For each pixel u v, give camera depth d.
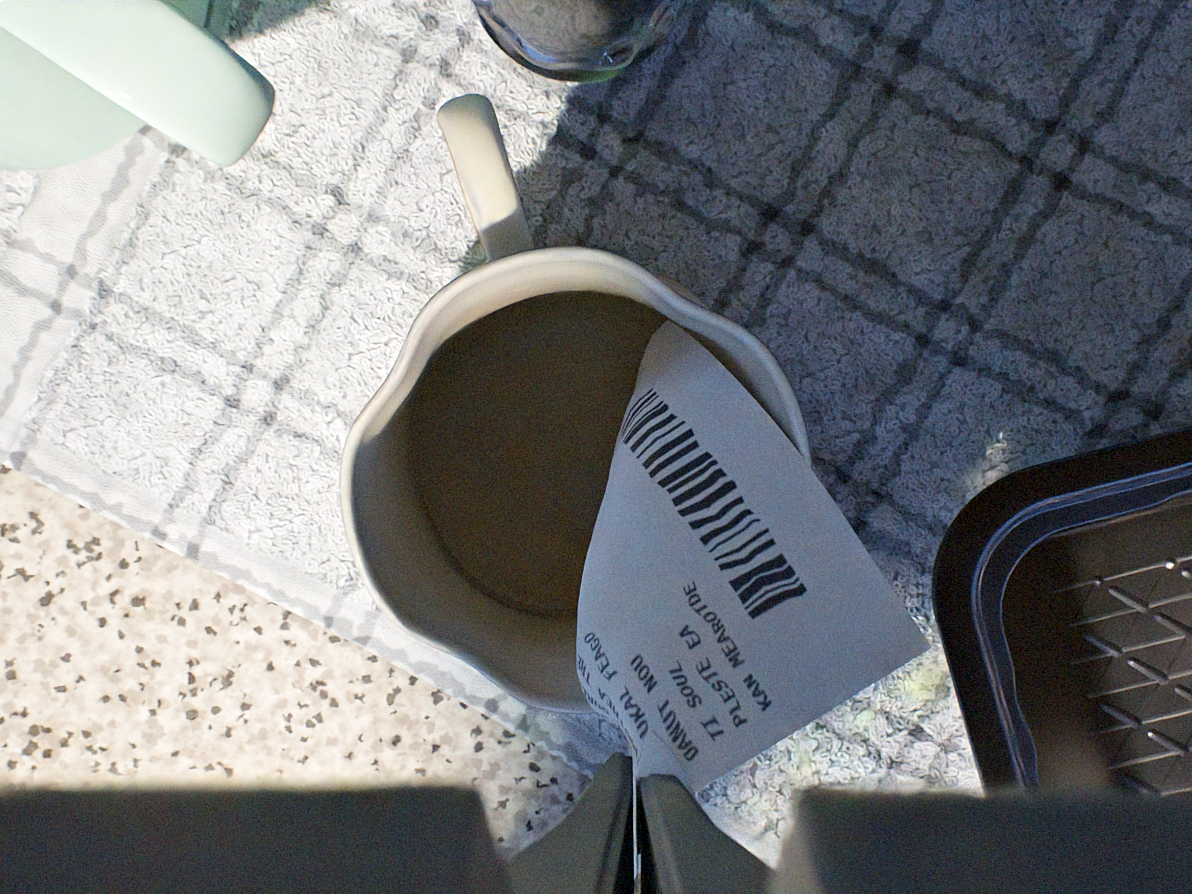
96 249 0.242
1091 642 0.247
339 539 0.247
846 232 0.241
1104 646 0.246
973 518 0.189
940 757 0.250
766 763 0.251
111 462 0.246
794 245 0.241
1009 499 0.189
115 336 0.244
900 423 0.244
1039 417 0.244
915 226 0.241
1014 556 0.198
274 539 0.247
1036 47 0.238
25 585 0.252
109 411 0.245
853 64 0.238
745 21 0.238
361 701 0.254
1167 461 0.188
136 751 0.255
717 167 0.240
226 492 0.246
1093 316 0.242
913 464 0.245
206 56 0.160
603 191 0.241
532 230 0.241
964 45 0.238
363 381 0.244
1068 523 0.197
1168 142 0.239
